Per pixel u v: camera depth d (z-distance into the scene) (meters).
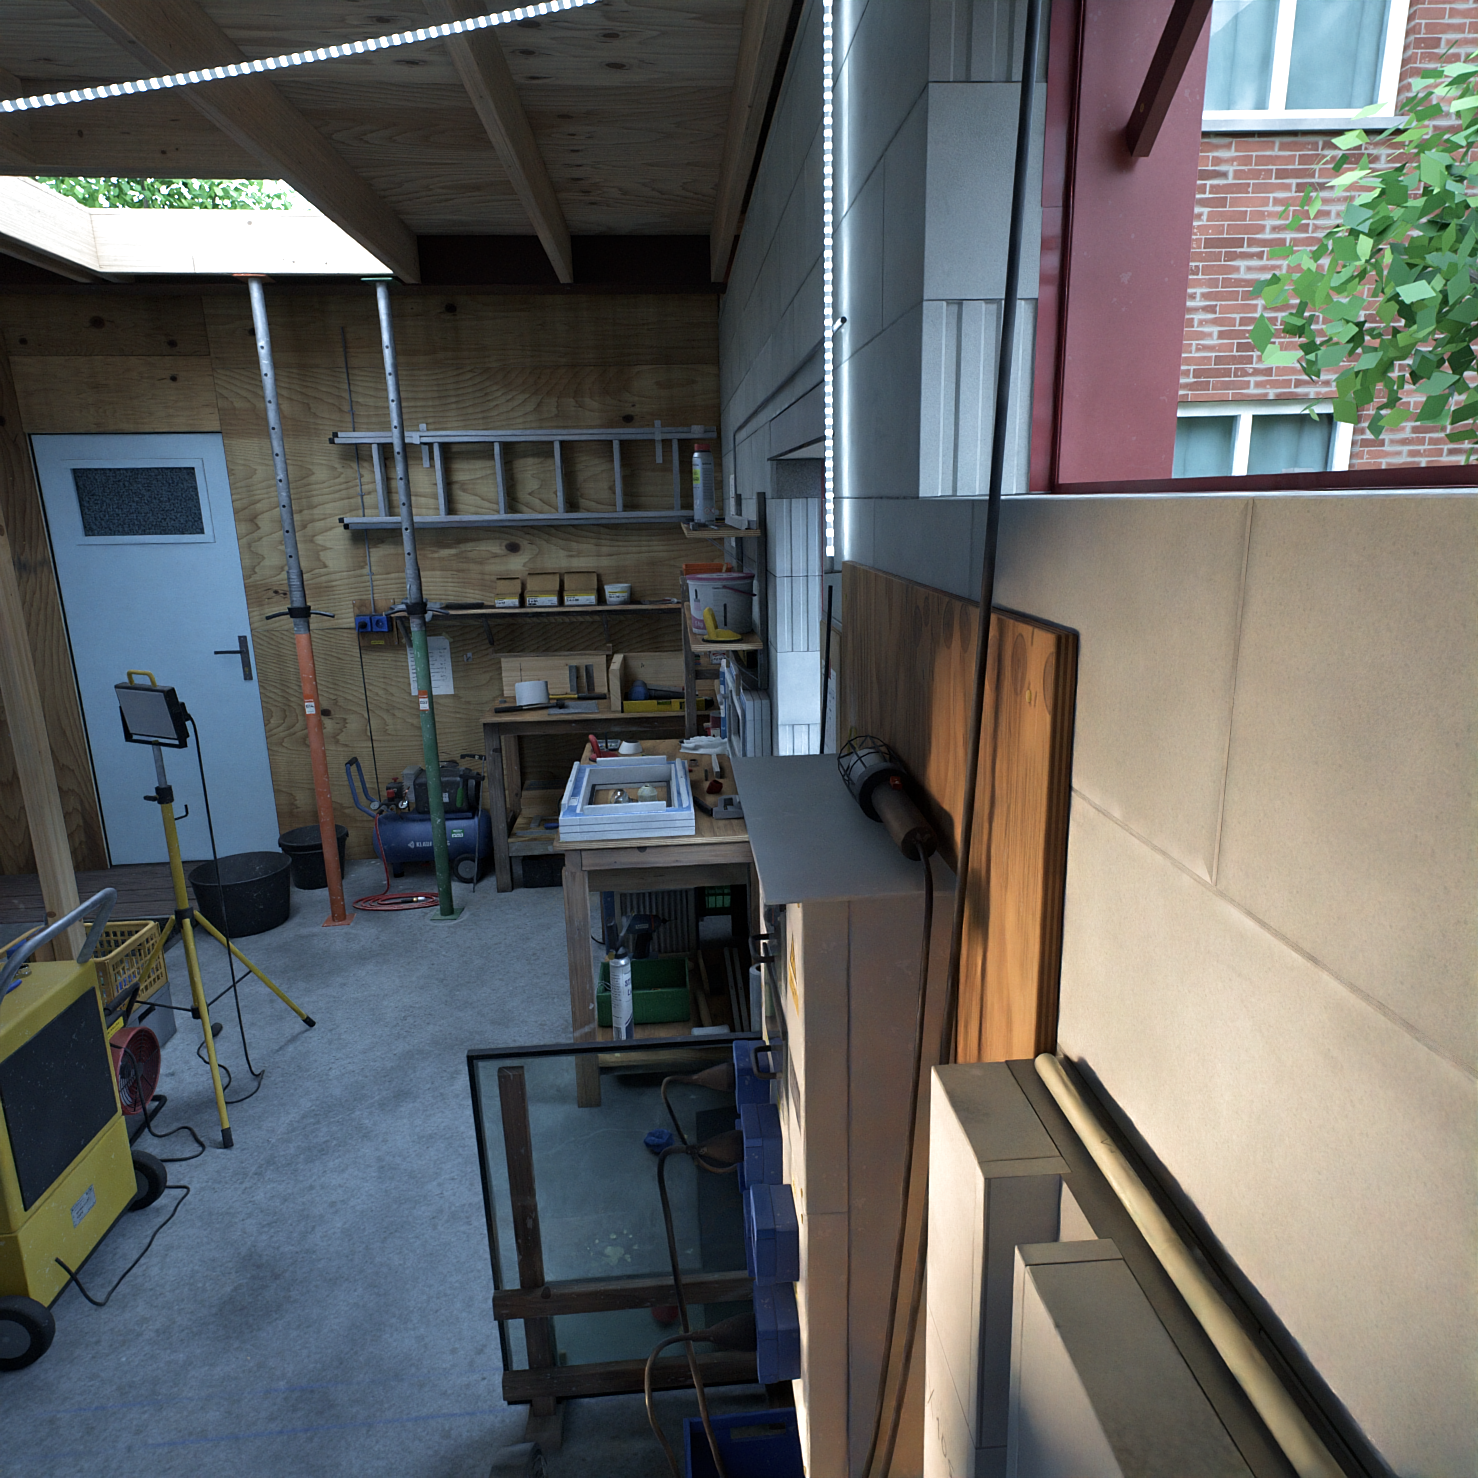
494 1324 2.253
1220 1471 0.422
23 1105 2.175
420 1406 2.058
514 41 2.360
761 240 2.617
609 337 4.701
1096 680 0.644
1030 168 1.015
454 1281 2.379
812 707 2.674
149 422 4.637
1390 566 0.380
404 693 5.017
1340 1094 0.422
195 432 4.681
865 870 0.941
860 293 1.356
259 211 3.718
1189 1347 0.481
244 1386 2.119
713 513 2.991
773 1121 1.210
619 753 3.824
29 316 4.501
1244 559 0.475
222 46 2.279
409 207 3.644
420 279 4.034
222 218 3.714
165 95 2.568
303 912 4.551
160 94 2.567
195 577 4.845
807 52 1.738
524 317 4.653
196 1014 3.129
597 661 5.000
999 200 1.020
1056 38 0.989
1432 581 0.360
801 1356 1.065
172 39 2.044
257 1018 3.620
